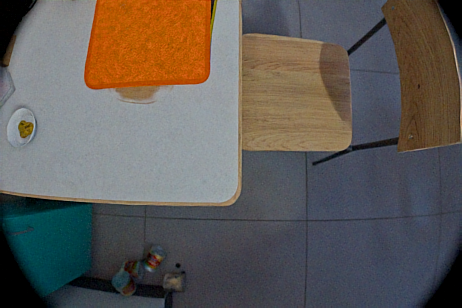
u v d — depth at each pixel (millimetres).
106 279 1011
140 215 1056
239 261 1028
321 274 1018
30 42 380
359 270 1019
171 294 1000
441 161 1091
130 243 1037
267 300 1002
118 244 1036
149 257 957
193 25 371
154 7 374
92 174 345
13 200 838
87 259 943
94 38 369
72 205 898
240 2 388
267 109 659
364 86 1146
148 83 356
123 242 1038
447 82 353
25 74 370
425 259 1020
